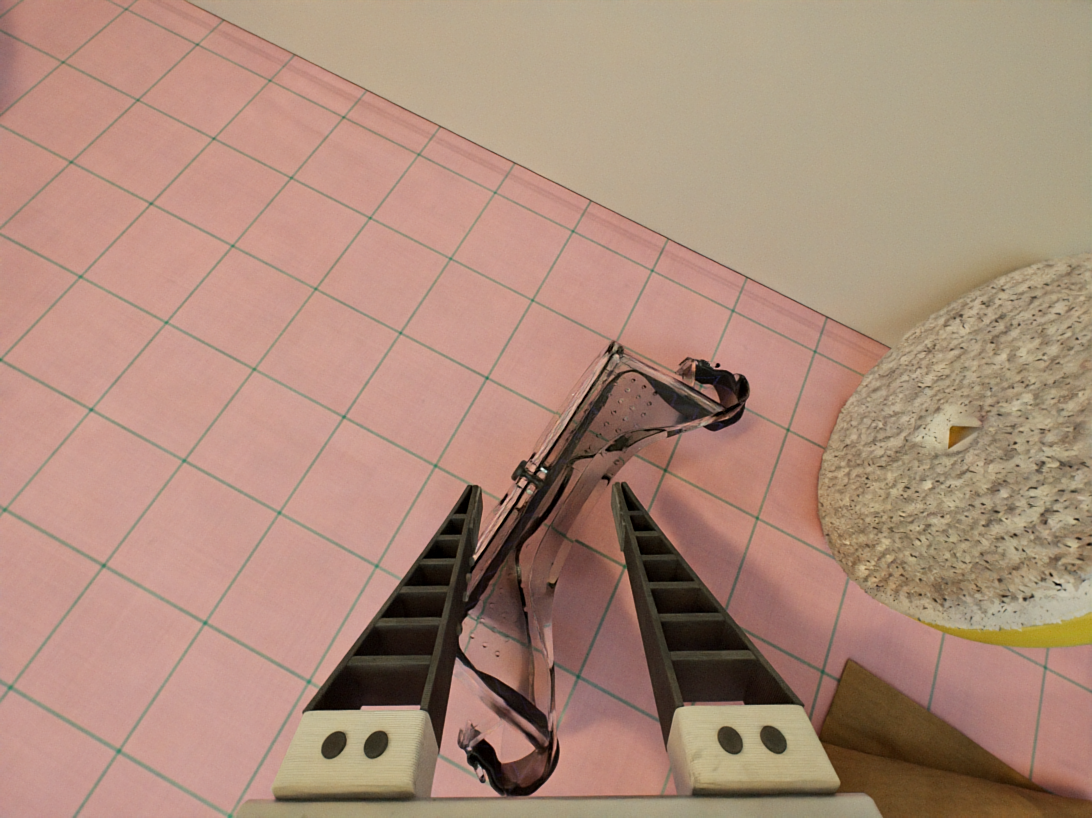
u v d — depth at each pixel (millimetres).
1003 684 219
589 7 179
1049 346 147
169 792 178
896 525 173
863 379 233
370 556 208
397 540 211
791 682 210
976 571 137
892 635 220
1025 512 132
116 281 233
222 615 197
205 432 217
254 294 238
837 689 210
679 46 176
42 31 271
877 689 210
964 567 142
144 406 217
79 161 250
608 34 185
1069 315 145
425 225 258
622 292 258
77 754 179
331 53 267
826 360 258
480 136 269
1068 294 149
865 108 166
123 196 246
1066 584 116
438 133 277
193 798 179
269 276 241
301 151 264
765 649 213
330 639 198
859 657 216
